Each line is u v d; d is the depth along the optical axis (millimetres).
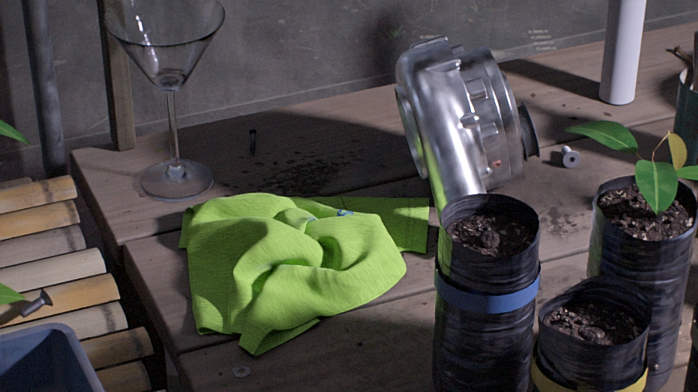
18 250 1599
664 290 1344
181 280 1556
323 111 1812
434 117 1548
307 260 1543
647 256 1318
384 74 3493
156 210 1652
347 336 1487
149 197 1672
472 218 1361
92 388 1328
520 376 1385
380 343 1479
